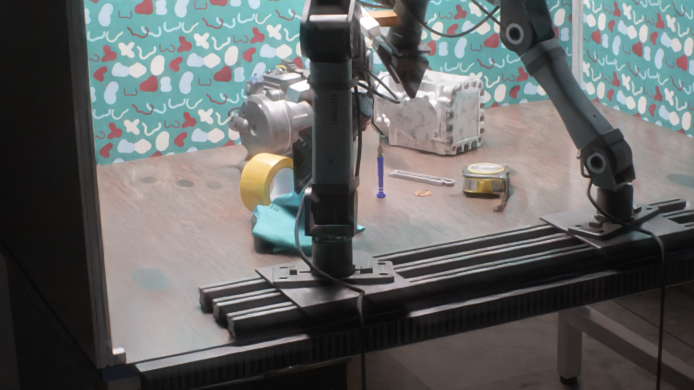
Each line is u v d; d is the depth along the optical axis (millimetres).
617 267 2409
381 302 2258
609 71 3415
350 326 2207
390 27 2688
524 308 2323
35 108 2189
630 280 2403
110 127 3078
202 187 2911
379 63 3305
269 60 3190
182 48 3098
